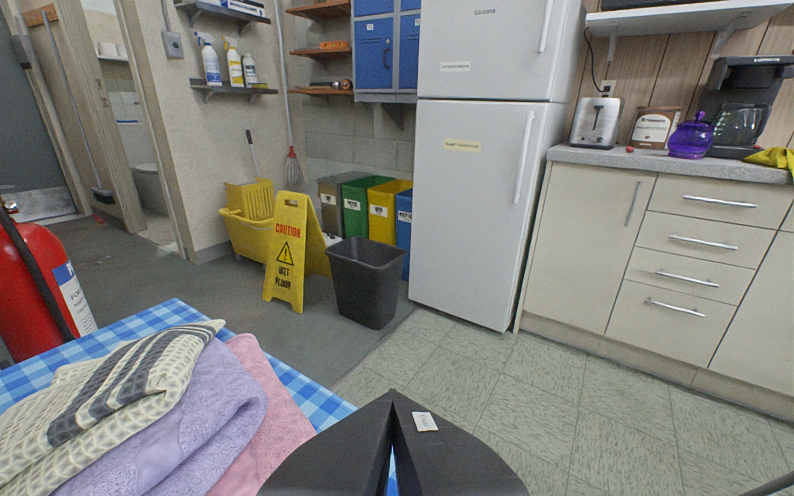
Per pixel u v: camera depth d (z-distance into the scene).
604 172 1.245
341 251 1.746
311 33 2.411
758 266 1.108
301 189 2.885
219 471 0.230
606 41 1.548
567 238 1.391
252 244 2.091
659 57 1.470
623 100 1.268
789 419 1.238
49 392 0.309
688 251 1.186
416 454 0.075
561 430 1.183
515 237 1.420
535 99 1.217
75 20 2.175
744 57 1.071
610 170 1.233
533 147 1.268
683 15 1.152
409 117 2.211
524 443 1.134
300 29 2.451
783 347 1.131
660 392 1.355
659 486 1.016
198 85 1.927
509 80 1.238
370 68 1.914
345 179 2.263
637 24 1.294
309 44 2.452
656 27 1.332
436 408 1.254
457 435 0.084
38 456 0.221
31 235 0.670
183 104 1.964
